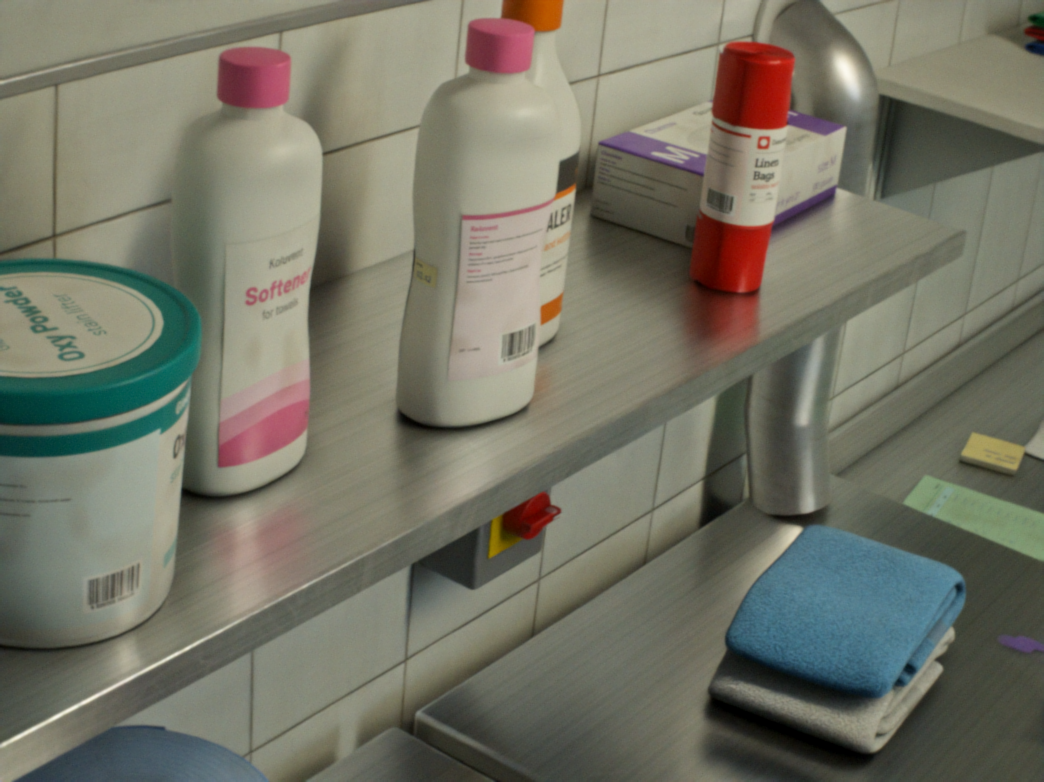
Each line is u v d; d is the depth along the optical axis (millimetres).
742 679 1625
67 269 977
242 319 1032
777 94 1376
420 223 1136
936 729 1635
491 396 1186
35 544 882
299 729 1556
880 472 2312
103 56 1125
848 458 2305
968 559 1924
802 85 1798
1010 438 2441
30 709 869
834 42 1786
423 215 1131
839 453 2274
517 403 1207
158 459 907
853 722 1578
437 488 1114
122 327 916
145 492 907
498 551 1587
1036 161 2602
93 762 1154
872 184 2143
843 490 2039
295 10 1261
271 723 1519
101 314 928
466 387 1172
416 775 1507
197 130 1008
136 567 924
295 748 1561
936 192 2317
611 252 1495
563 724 1594
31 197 1118
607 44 1587
